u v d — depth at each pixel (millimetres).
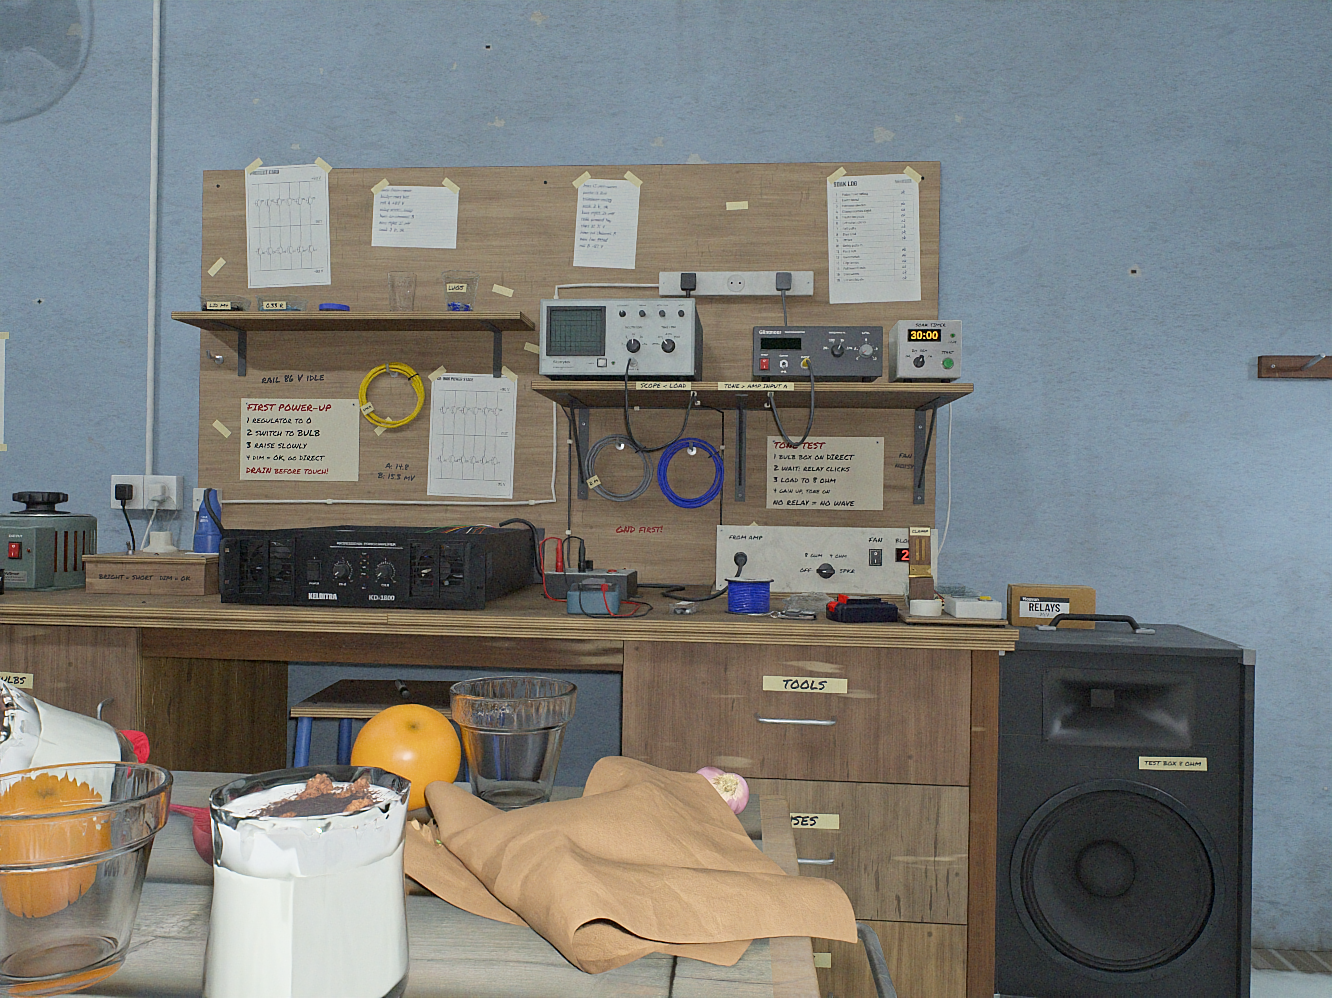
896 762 1763
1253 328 2412
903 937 1761
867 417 2469
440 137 2581
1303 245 2403
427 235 2563
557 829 507
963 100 2471
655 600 2107
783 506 2483
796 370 2087
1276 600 2406
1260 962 2332
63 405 2664
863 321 2471
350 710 1889
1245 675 1967
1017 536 2457
